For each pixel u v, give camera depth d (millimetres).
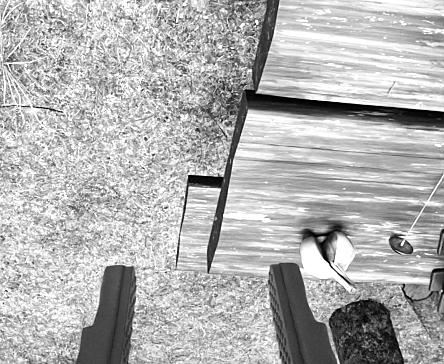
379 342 1877
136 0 1211
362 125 509
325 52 457
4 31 1242
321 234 606
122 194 1591
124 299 201
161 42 1281
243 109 514
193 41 1283
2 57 1285
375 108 522
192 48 1295
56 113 1395
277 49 453
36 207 1607
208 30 1267
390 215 591
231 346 2148
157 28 1257
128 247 1742
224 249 614
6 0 1195
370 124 509
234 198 562
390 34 449
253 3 1229
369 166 543
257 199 564
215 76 1348
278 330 202
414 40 454
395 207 583
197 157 1514
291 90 481
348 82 478
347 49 456
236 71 1342
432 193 562
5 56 1283
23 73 1315
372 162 539
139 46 1284
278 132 509
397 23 443
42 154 1479
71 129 1430
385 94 488
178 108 1404
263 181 548
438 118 527
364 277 661
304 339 184
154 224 1679
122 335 185
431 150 533
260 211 576
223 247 611
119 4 1215
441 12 439
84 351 179
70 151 1477
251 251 618
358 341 1899
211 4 1226
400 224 601
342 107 515
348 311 1989
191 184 984
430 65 470
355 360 1866
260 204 569
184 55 1306
